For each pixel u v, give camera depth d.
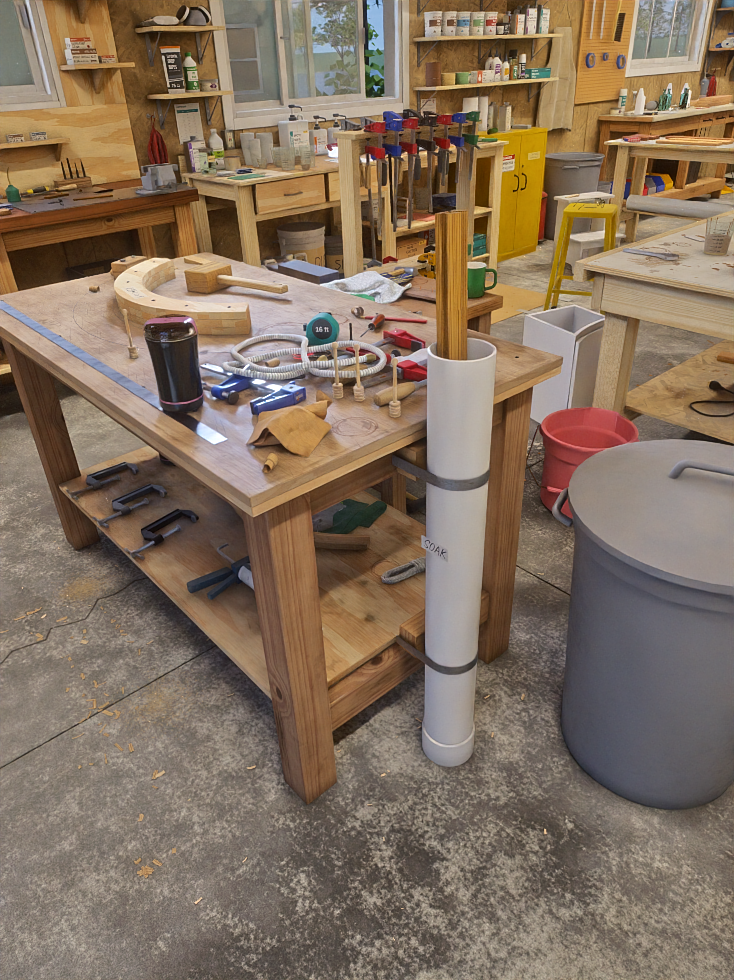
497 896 1.377
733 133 7.185
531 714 1.753
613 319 2.452
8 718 1.806
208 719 1.778
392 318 1.733
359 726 1.741
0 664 1.972
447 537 1.295
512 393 1.416
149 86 3.766
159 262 2.115
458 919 1.343
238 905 1.382
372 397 1.348
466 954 1.291
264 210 3.785
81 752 1.707
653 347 3.861
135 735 1.744
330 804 1.562
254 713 1.789
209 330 1.693
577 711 1.556
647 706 1.365
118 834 1.520
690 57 7.142
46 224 3.094
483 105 5.213
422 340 1.540
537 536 2.396
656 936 1.304
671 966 1.261
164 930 1.347
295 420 1.174
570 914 1.343
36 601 2.202
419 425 1.256
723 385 2.768
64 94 3.504
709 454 1.414
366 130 2.779
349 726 1.743
